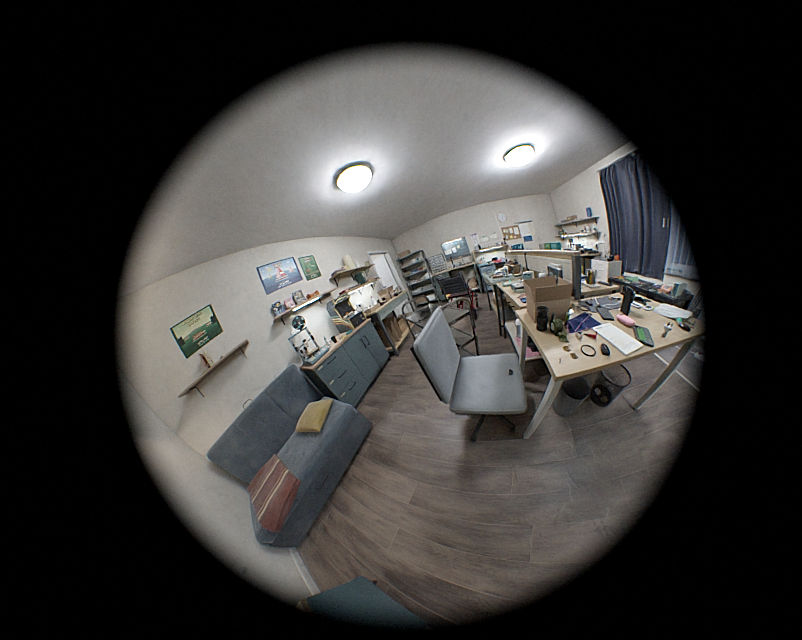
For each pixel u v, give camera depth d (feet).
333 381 4.323
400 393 5.068
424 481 2.044
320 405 3.245
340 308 5.848
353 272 7.857
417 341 1.843
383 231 9.633
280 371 3.766
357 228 7.100
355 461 2.915
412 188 4.552
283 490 1.036
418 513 1.354
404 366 6.562
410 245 12.603
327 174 1.953
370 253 9.637
